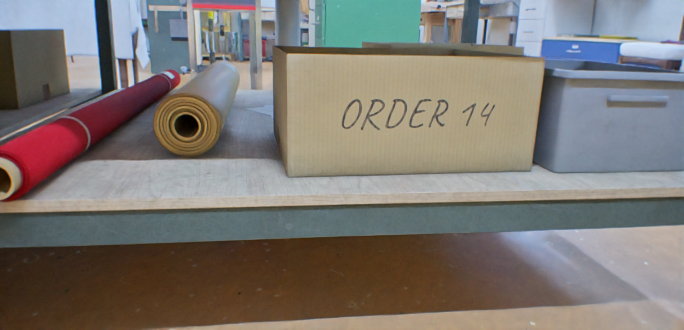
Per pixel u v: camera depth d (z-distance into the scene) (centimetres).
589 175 92.9
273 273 113.2
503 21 607.4
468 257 124.1
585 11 439.3
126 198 74.3
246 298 102.5
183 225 77.1
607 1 422.9
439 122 88.8
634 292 109.1
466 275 114.8
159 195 75.8
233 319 95.1
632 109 92.2
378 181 85.8
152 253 121.9
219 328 92.2
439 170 91.2
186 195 76.1
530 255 126.3
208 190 78.7
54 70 172.2
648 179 91.4
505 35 602.9
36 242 74.6
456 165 91.5
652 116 93.2
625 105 91.8
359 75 84.0
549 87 94.4
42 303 98.6
